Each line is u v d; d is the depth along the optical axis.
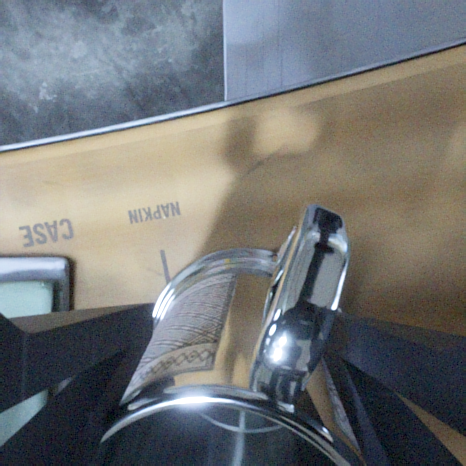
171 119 0.203
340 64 0.364
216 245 0.202
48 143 0.211
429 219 0.188
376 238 0.192
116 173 0.204
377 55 0.360
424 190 0.187
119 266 0.209
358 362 0.084
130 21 1.105
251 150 0.194
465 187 0.185
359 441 0.084
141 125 0.204
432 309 0.193
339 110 0.188
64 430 0.077
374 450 0.078
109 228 0.207
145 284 0.208
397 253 0.192
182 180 0.200
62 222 0.209
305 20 0.363
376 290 0.195
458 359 0.054
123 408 0.086
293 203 0.195
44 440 0.076
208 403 0.082
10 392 0.056
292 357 0.088
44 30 1.135
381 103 0.185
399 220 0.190
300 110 0.190
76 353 0.073
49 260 0.208
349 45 0.361
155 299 0.209
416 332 0.074
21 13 1.137
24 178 0.210
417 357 0.063
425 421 0.199
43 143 0.209
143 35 1.104
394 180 0.188
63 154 0.206
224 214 0.199
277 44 0.368
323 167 0.191
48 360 0.064
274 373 0.089
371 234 0.192
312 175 0.192
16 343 0.057
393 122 0.186
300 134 0.191
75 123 1.154
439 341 0.066
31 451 0.074
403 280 0.193
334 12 0.360
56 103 1.154
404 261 0.192
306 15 0.363
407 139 0.186
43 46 1.140
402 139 0.186
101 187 0.205
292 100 0.190
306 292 0.087
